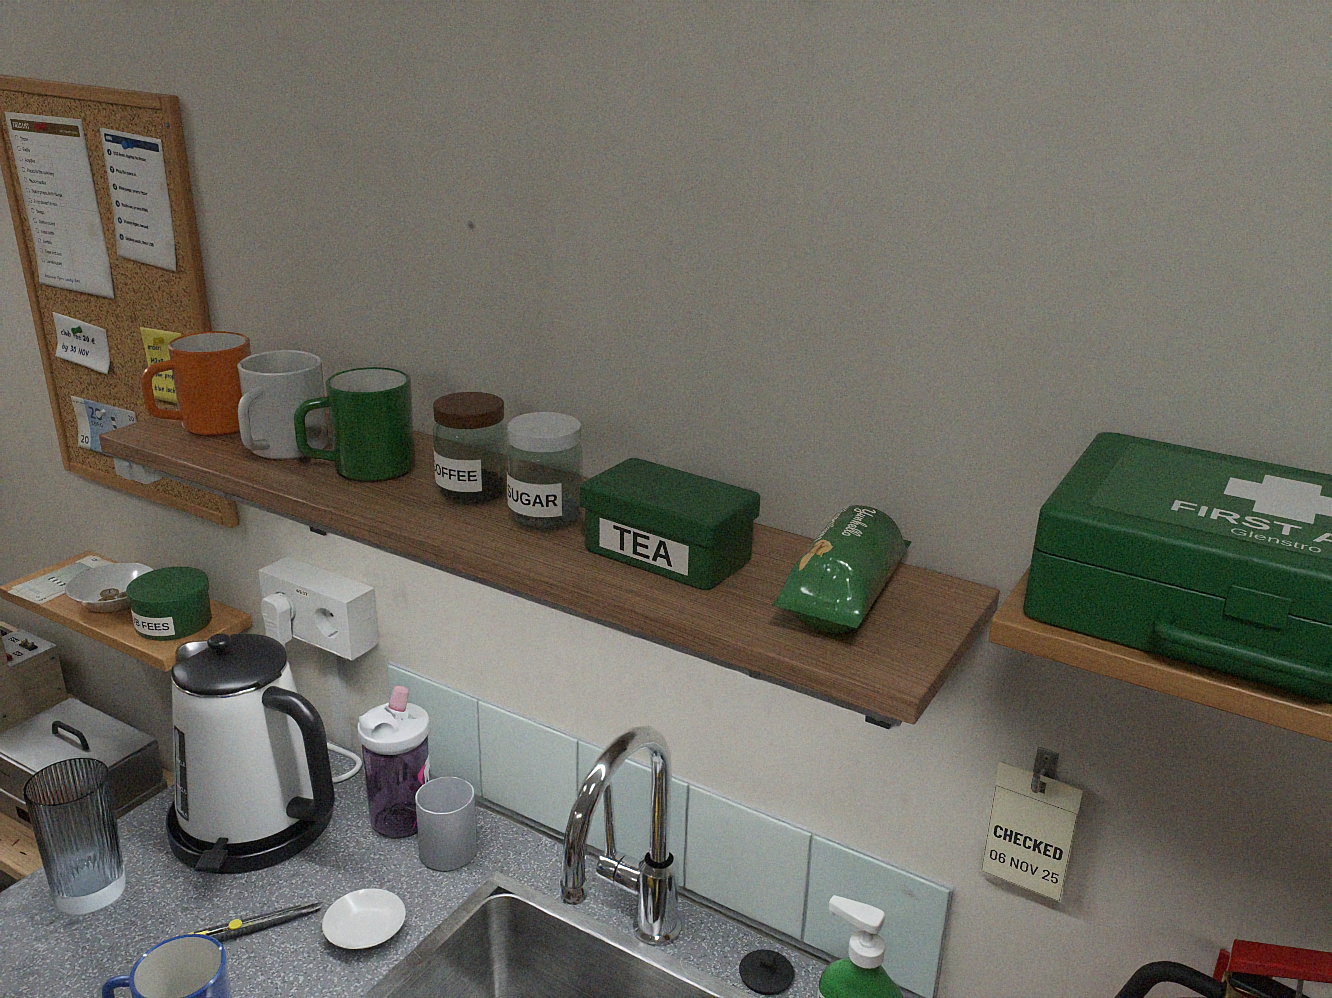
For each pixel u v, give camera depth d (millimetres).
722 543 940
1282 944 944
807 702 1111
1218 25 753
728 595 940
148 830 1347
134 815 1370
